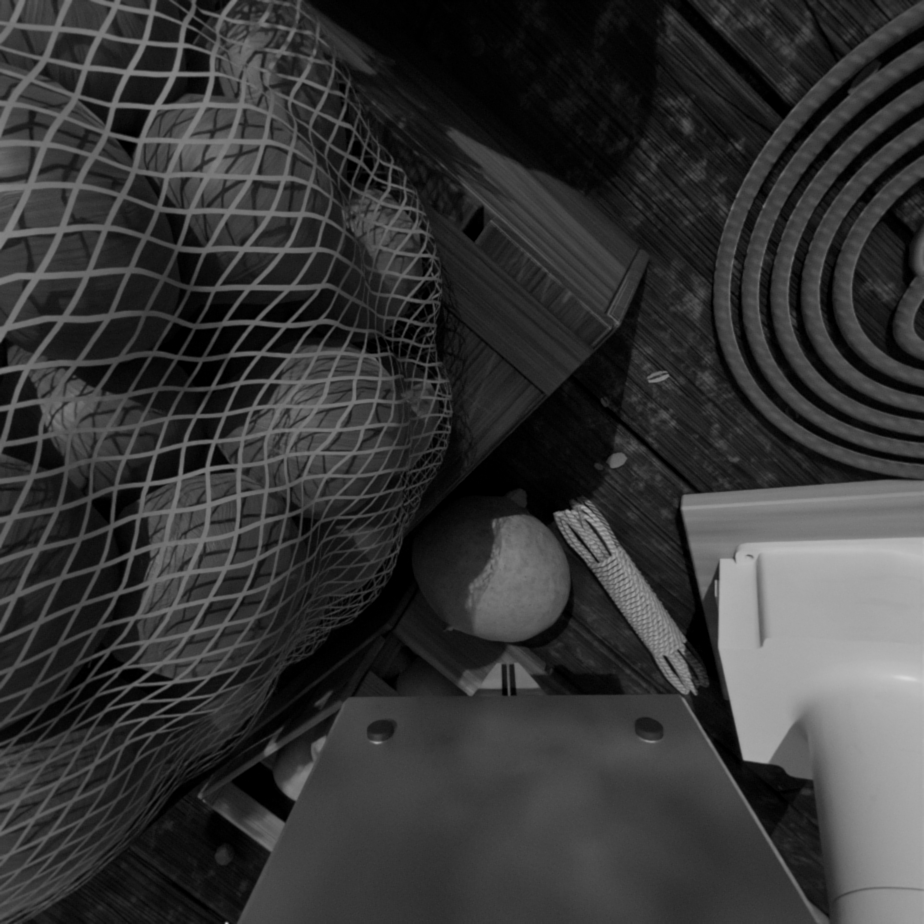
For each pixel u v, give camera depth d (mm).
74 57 118
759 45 240
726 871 87
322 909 83
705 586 384
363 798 106
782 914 79
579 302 210
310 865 91
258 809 709
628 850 91
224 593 130
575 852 91
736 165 265
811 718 296
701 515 355
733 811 99
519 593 348
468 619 358
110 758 133
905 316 265
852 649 278
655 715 128
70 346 117
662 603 431
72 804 126
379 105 208
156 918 628
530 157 280
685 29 246
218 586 123
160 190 130
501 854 92
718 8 239
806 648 288
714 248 287
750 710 327
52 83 107
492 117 283
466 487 444
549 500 419
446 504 395
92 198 102
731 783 106
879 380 291
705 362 320
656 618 417
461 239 212
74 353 121
